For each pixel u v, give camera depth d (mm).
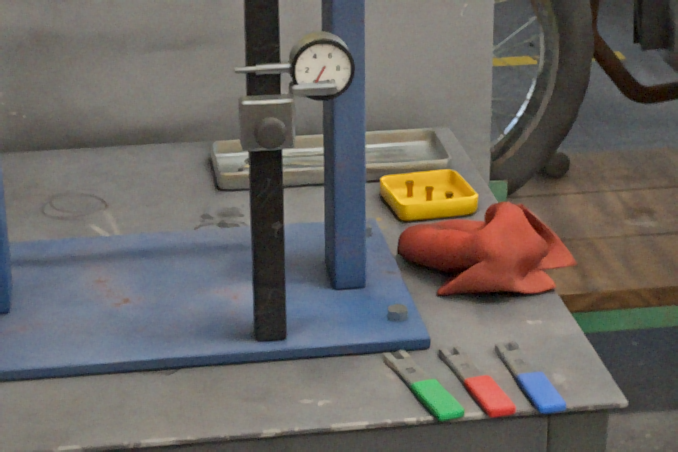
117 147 1810
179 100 1818
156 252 1512
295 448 1252
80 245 1529
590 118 4428
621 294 2710
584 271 2772
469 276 1426
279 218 1303
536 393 1266
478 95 1868
